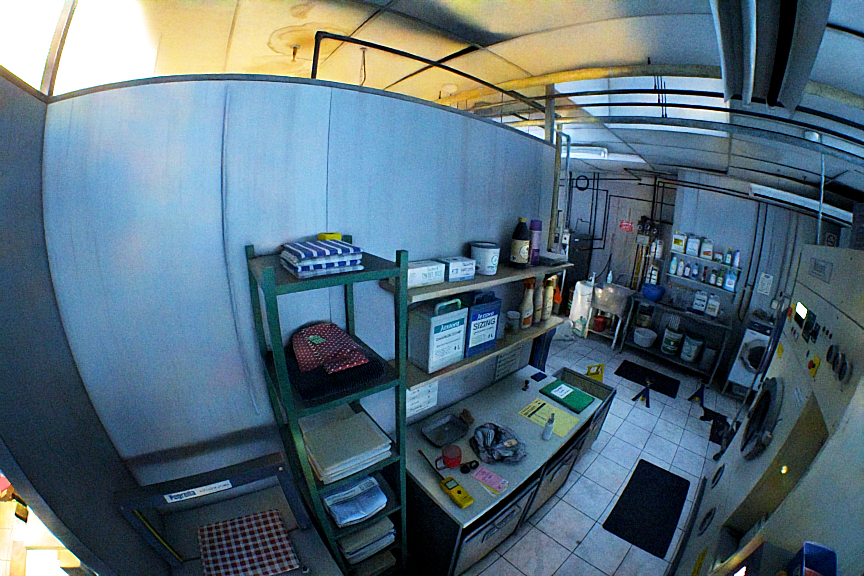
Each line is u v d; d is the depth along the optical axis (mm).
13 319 233
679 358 3386
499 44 1236
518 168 1475
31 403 246
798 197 1439
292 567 700
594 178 5523
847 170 689
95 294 530
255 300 850
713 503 1153
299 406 696
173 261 681
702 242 3227
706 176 2974
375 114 945
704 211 3118
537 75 1564
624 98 2168
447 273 1168
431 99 2294
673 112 1849
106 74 756
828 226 1569
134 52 720
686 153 2384
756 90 511
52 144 322
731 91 599
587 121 1530
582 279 5803
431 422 1501
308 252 632
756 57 361
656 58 921
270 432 1008
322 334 925
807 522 296
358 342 1052
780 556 313
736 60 435
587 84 1996
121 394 619
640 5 614
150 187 581
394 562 1207
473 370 1686
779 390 899
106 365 577
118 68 775
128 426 639
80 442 405
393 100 966
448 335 1205
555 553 1384
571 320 4881
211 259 756
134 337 636
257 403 953
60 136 334
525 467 1202
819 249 734
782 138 673
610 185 5364
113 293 571
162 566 503
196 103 589
